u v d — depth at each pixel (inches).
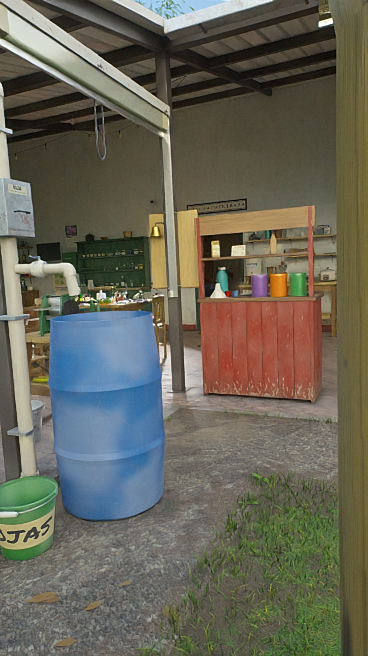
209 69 197.57
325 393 160.85
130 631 58.21
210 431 128.24
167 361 232.23
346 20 5.15
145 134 344.05
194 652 54.69
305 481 93.71
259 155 311.57
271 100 303.72
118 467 82.00
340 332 5.72
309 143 297.53
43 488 81.62
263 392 156.24
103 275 375.54
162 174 163.01
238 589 64.88
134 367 81.97
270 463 105.51
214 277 472.35
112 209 364.35
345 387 5.70
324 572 67.65
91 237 368.28
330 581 65.71
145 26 144.95
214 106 319.83
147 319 85.66
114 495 82.80
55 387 83.00
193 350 260.89
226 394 165.48
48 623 60.27
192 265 167.19
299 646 54.88
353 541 5.80
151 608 61.94
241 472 101.54
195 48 178.58
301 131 298.58
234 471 102.21
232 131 316.96
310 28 175.06
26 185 88.20
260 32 173.62
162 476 91.06
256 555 72.11
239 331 156.55
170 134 161.16
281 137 304.17
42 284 403.57
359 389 5.40
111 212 365.09
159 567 70.34
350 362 5.55
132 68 196.03
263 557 71.70
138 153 348.50
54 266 86.58
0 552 76.35
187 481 98.43
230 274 463.64
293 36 181.42
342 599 6.19
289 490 92.60
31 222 89.25
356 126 5.10
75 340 80.09
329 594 63.16
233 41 177.19
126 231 352.40
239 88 279.47
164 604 62.56
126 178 355.54
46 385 136.56
